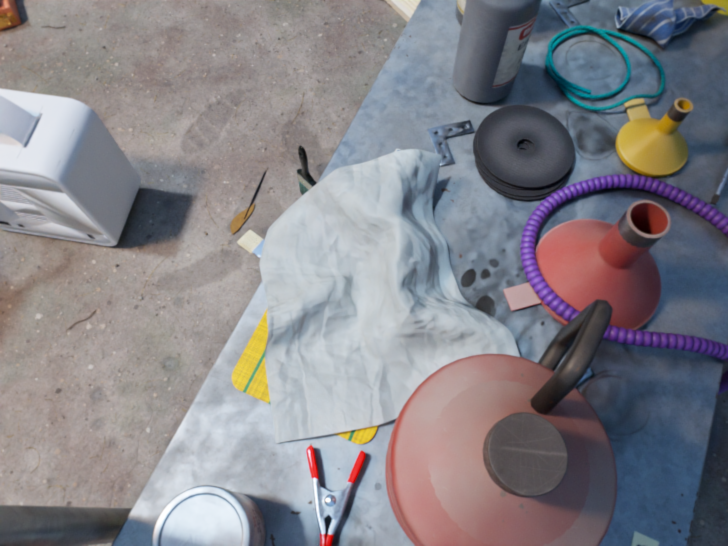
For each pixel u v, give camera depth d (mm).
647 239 524
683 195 683
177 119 1686
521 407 407
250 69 1763
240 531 474
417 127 752
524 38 670
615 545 545
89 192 1310
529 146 725
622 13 800
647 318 629
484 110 762
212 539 471
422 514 397
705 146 734
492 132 729
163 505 564
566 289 619
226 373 618
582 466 398
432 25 827
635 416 595
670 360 619
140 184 1594
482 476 383
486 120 740
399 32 1820
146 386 1359
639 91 772
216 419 598
